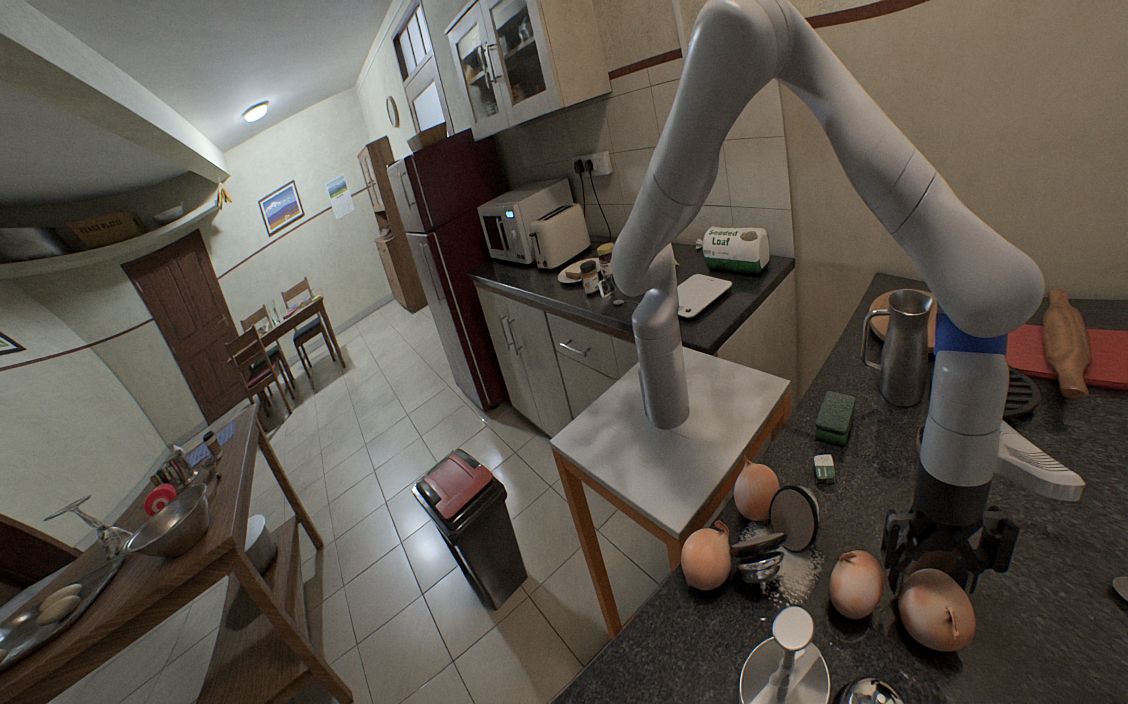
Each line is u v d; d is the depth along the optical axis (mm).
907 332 645
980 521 348
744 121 1289
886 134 308
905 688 368
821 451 701
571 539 1883
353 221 5843
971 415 307
